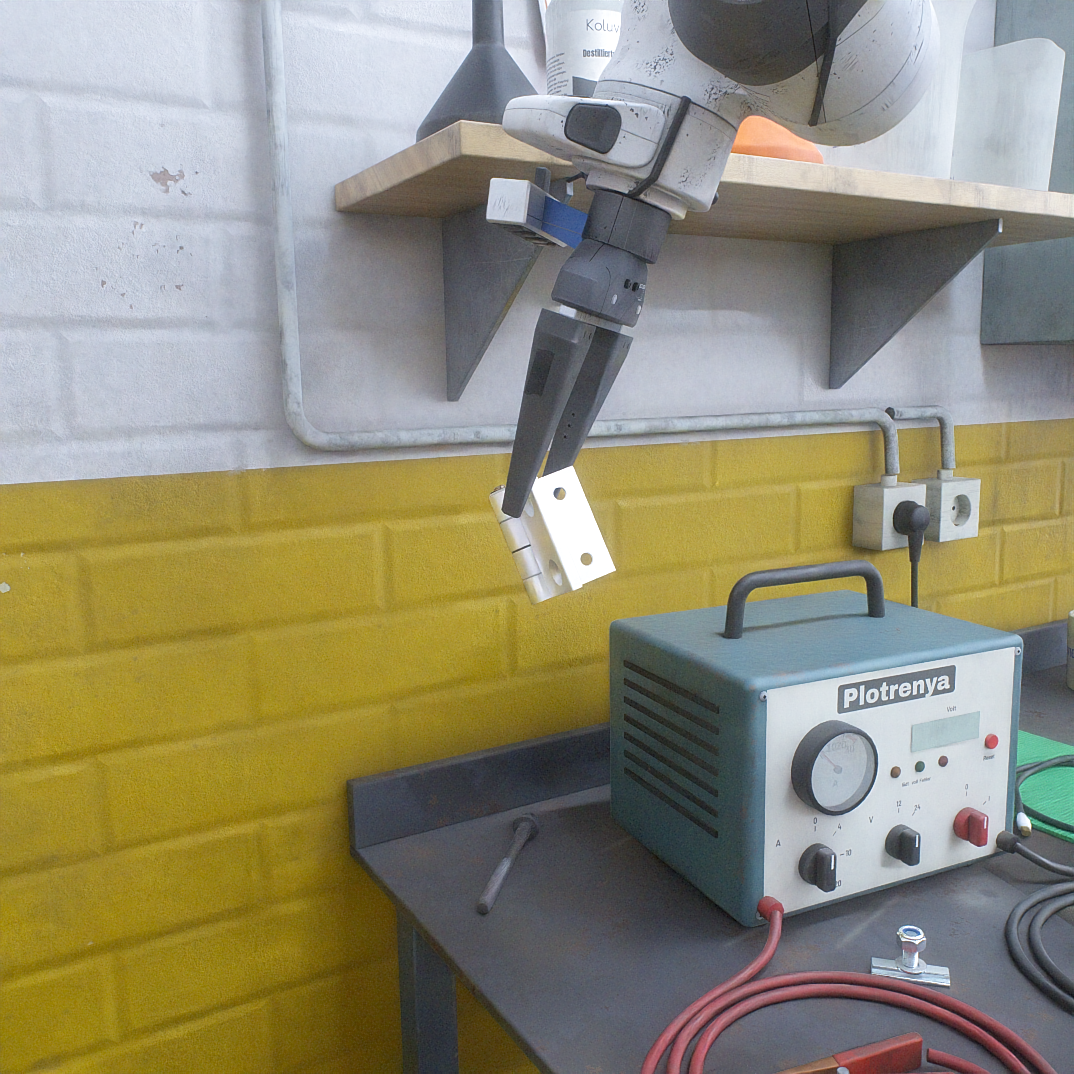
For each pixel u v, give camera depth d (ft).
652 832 2.760
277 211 2.616
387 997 3.158
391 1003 3.168
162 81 2.511
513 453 1.983
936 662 2.523
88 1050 2.713
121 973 2.732
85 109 2.434
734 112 1.886
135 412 2.575
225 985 2.885
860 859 2.506
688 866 2.600
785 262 3.609
